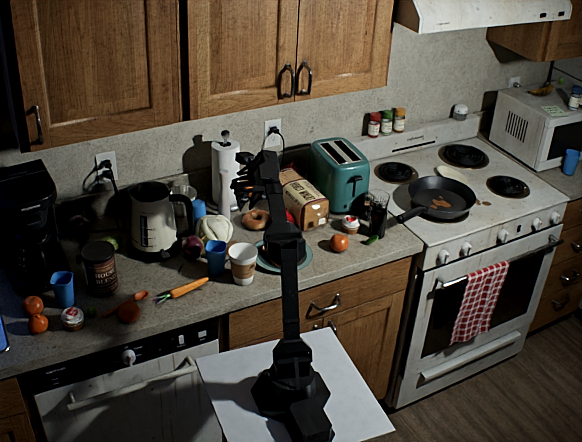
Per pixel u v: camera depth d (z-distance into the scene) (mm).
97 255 1930
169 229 2134
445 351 2699
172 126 2332
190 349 2050
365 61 2183
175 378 2082
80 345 1803
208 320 2021
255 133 2520
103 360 1895
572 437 2694
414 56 2714
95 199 2297
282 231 1752
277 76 2043
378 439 2682
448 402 2865
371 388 2662
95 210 2319
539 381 2980
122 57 1768
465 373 2896
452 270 2433
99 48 1723
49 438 1947
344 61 2137
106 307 1944
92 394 1944
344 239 2217
